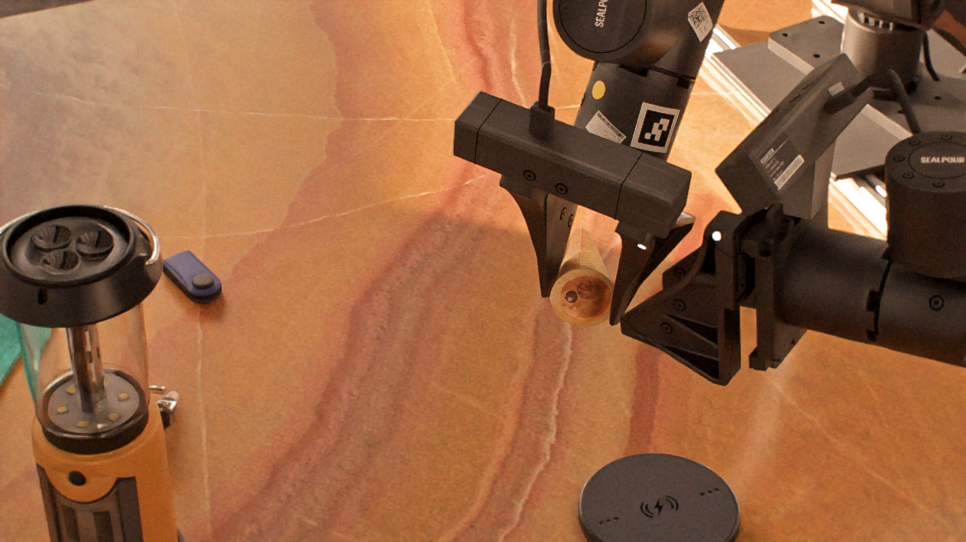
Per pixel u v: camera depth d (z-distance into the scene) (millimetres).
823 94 984
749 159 928
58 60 1580
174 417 1200
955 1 3230
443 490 1172
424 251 1370
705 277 1005
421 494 1168
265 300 1322
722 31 1589
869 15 1455
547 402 1239
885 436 1215
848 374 1265
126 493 1024
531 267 1356
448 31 1624
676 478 1168
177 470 1183
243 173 1448
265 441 1206
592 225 1398
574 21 965
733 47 1569
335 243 1377
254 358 1271
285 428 1216
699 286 1026
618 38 955
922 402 1242
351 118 1512
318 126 1502
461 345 1285
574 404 1238
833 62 1003
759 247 979
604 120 1029
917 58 1472
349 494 1168
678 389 1251
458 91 1546
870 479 1183
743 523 1151
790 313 1007
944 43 1566
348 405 1234
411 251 1370
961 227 921
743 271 997
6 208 1408
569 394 1245
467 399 1240
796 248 1001
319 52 1594
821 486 1178
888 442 1211
